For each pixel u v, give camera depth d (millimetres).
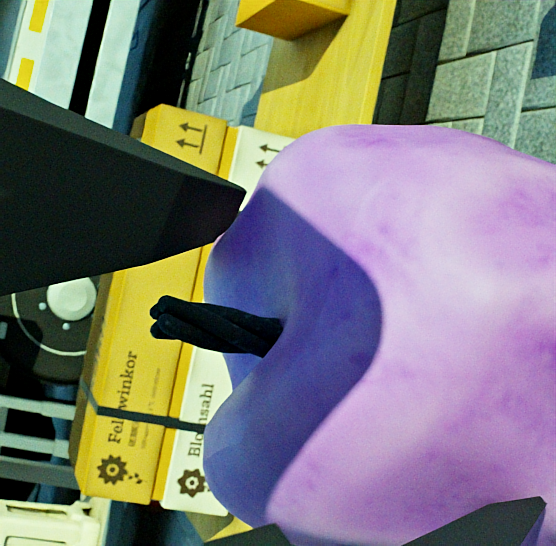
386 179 129
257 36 2992
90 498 3064
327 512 127
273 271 145
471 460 124
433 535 101
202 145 1491
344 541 131
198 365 1516
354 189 131
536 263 121
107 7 3983
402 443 121
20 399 3161
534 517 120
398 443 121
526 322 119
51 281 158
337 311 125
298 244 137
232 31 3348
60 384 3477
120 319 1473
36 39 3291
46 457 3836
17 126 138
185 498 1527
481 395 120
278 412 125
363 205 128
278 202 142
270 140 1521
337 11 1519
